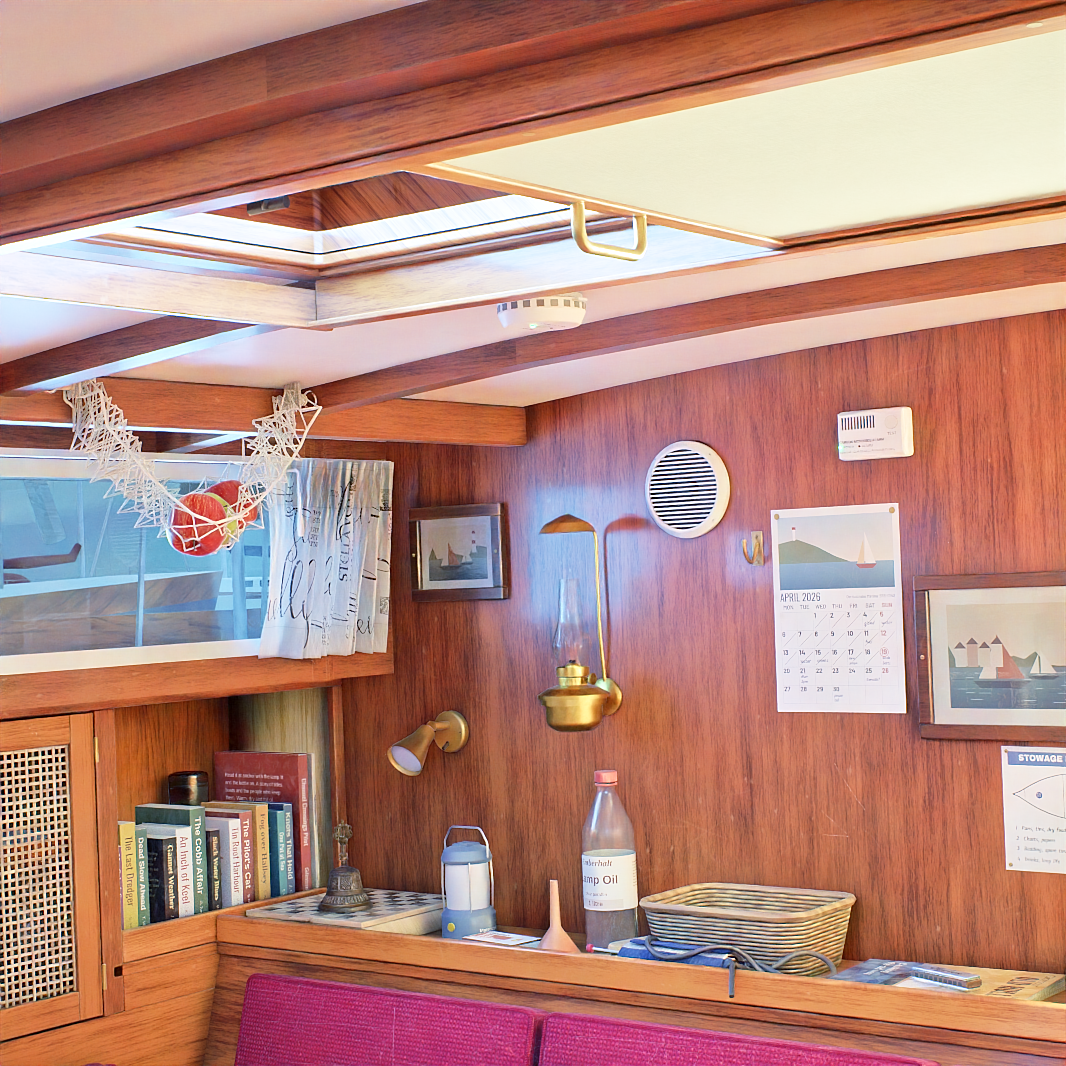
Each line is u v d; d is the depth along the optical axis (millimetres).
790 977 2509
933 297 2194
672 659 3006
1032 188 1438
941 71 1083
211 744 3551
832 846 2838
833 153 1287
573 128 1137
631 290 2242
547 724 3155
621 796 3066
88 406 2457
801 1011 2501
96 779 2984
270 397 2715
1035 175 1389
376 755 3383
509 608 3201
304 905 3227
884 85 1109
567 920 3133
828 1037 2481
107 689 2855
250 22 1147
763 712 2907
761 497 2907
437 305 1861
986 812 2691
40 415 2396
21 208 1412
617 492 3067
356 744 3412
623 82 1087
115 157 1321
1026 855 2655
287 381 2685
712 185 1378
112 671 2864
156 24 1144
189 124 1242
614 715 3074
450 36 1104
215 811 3301
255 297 1911
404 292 1905
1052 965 2634
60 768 2939
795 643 2871
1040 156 1324
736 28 1042
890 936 2782
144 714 3428
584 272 1772
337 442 3271
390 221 1873
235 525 2567
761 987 2532
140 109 1264
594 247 1412
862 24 996
